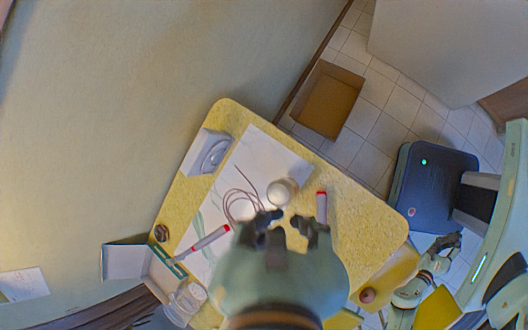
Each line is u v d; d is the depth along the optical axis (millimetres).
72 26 192
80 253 439
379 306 579
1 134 134
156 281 746
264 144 571
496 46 246
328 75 1211
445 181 679
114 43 289
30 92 175
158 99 476
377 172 1061
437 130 902
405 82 1005
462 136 809
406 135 997
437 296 350
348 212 467
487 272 138
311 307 85
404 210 767
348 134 1151
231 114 621
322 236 184
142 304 1422
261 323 66
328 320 665
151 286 716
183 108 576
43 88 199
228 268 125
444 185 680
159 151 590
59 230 336
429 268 300
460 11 300
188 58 477
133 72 368
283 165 545
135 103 420
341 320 640
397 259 592
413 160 771
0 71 97
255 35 631
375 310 583
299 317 72
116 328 968
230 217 594
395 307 269
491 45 268
